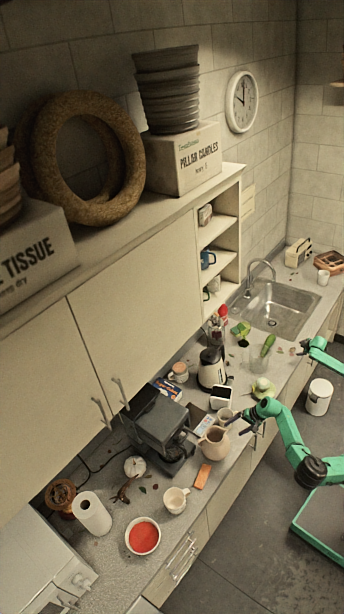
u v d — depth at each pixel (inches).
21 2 32.48
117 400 48.21
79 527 56.41
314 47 79.42
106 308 40.44
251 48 67.11
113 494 60.49
